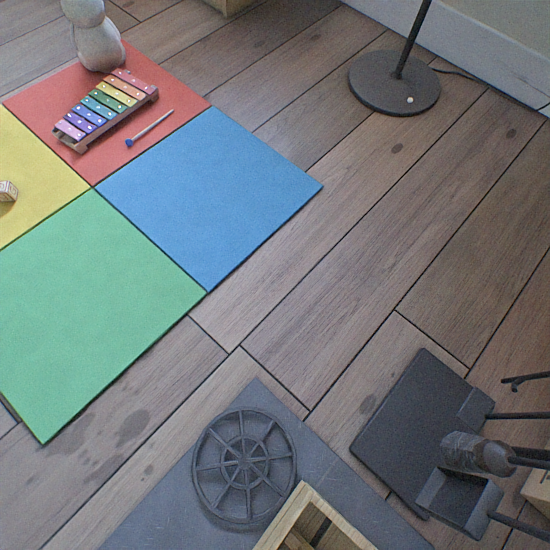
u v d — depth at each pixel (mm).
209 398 635
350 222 803
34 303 679
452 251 785
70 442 594
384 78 973
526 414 426
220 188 811
